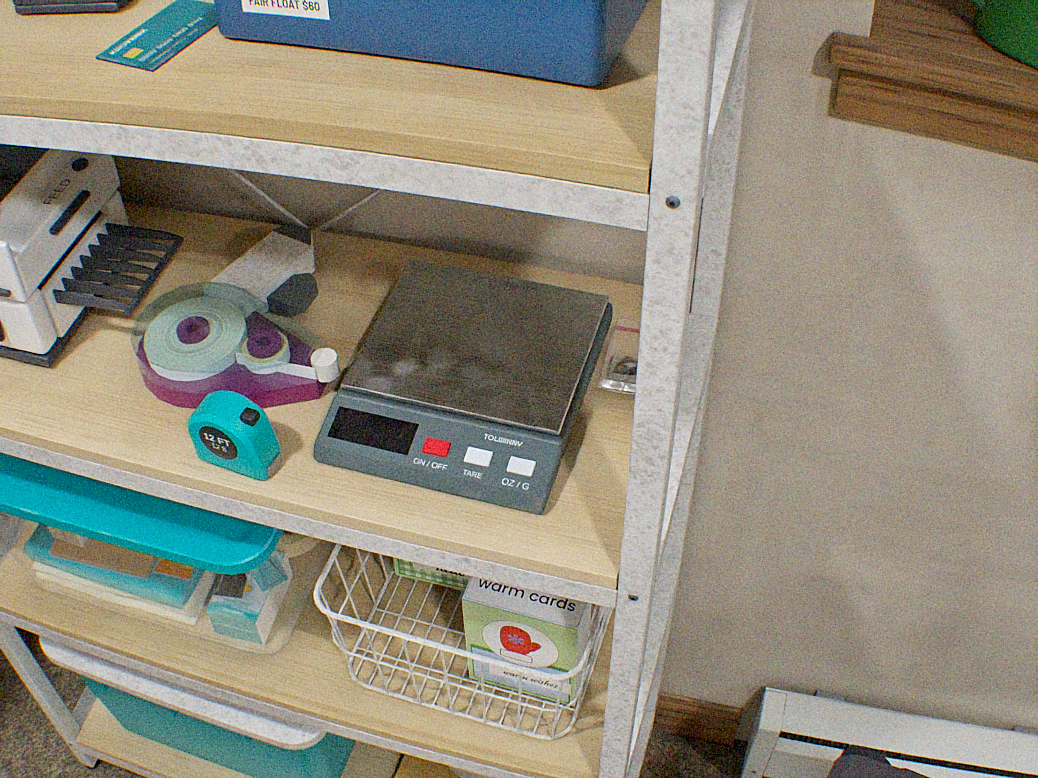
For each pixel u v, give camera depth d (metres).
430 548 0.863
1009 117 0.804
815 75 0.849
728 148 0.879
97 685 1.389
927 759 1.444
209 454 0.890
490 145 0.584
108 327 1.018
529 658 1.097
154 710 1.381
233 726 1.261
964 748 1.373
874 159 0.886
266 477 0.887
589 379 0.938
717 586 1.352
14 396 0.960
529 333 0.946
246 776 1.470
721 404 1.136
